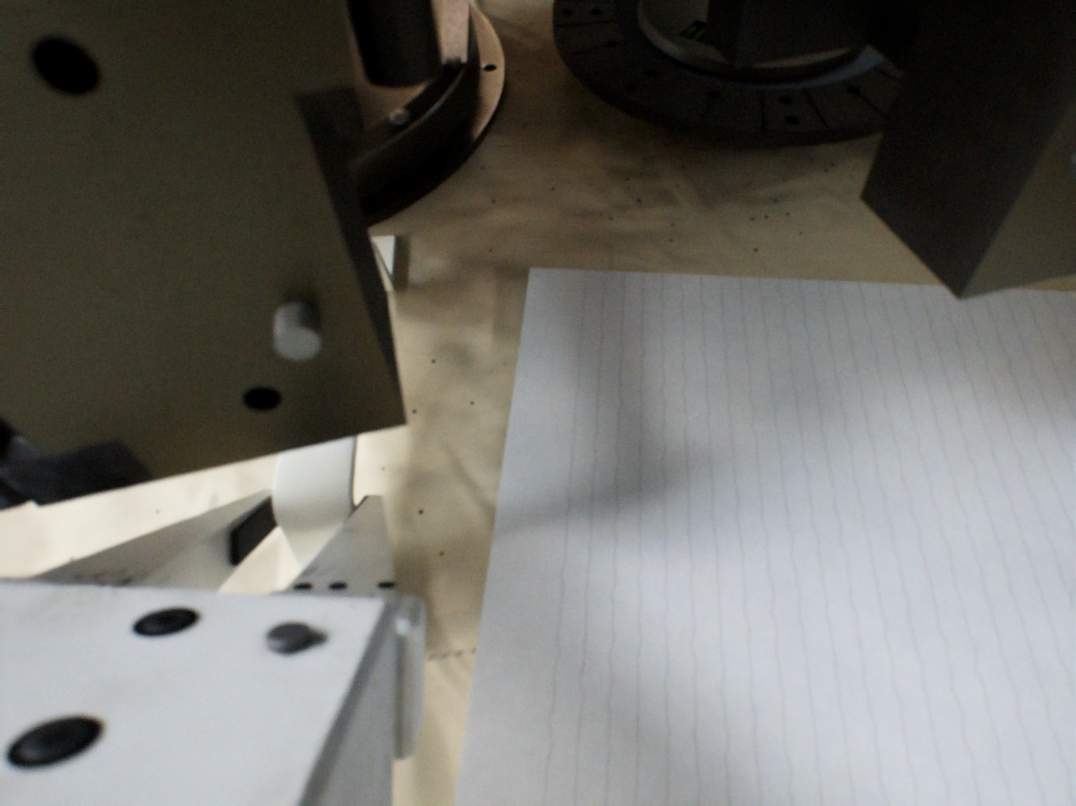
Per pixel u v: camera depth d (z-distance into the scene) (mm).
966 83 114
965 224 121
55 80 67
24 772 65
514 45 373
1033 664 185
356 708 80
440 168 306
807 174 304
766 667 187
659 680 186
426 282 276
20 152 69
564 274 275
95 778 65
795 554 205
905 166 133
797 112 298
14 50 62
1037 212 113
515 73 357
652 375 245
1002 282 126
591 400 240
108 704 76
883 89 305
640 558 207
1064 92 98
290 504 185
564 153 319
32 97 66
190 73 67
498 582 204
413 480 226
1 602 96
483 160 318
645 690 185
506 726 181
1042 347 246
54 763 67
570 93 346
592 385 244
